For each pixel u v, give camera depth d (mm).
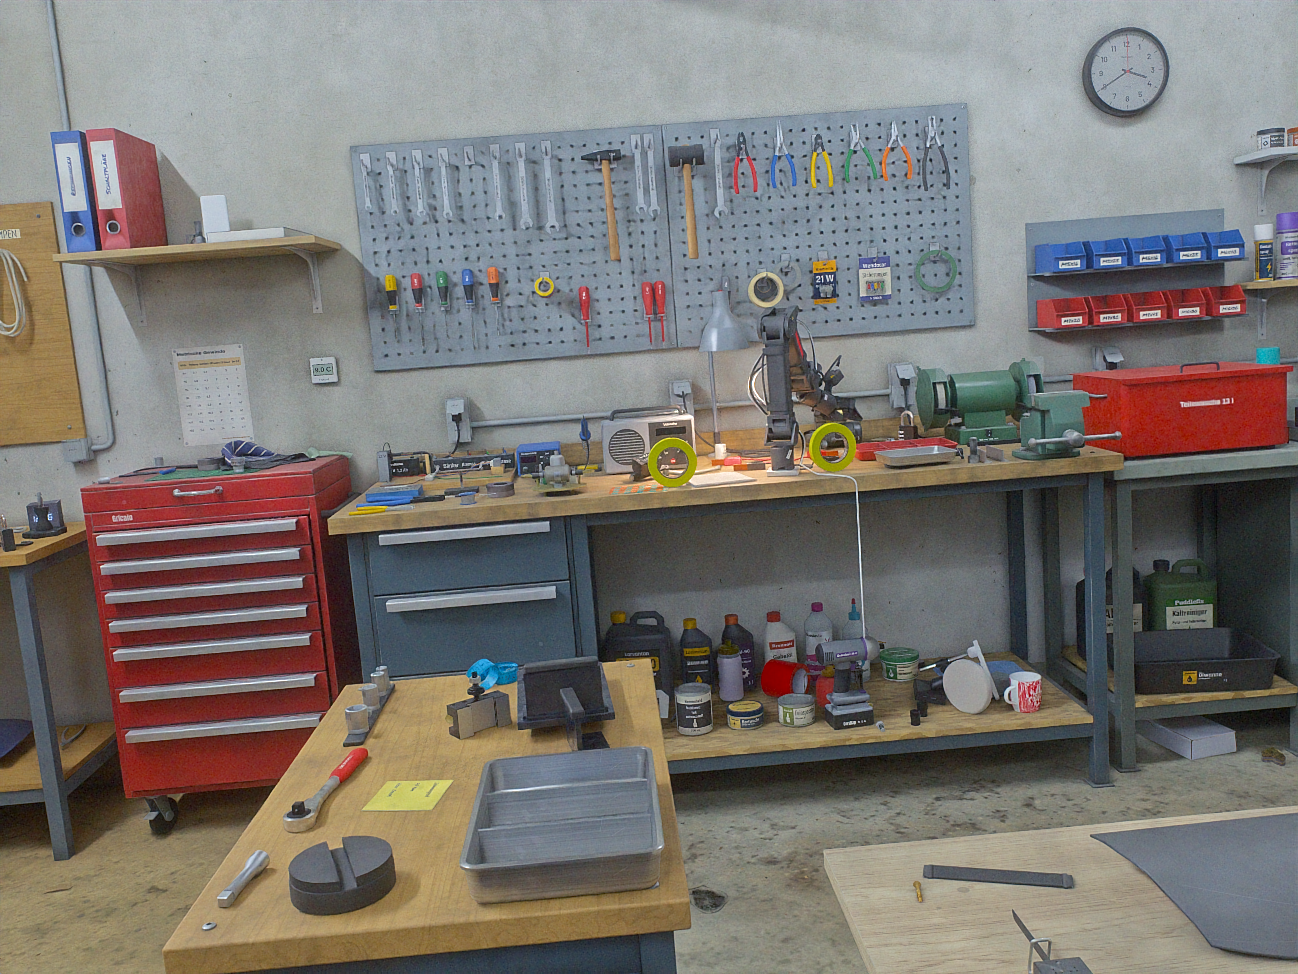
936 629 3643
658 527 3556
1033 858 1122
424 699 1540
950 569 3618
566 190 3389
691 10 3348
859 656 3053
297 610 3025
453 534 2823
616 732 1360
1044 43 3407
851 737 3001
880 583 3613
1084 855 1120
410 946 951
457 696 1542
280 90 3326
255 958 946
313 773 1303
